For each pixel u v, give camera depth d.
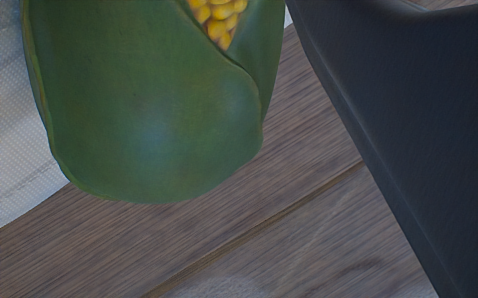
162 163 0.290
